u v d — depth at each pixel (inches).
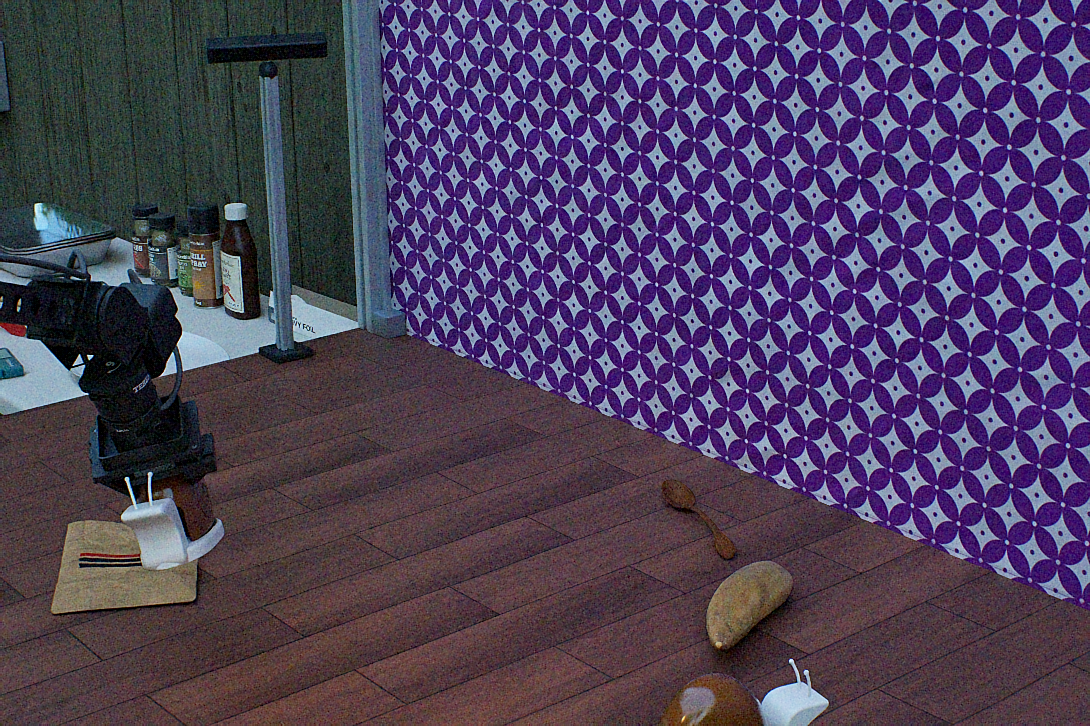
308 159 130.36
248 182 137.34
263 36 103.28
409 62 106.39
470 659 73.45
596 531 84.96
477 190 103.94
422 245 109.46
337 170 127.86
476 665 72.98
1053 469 76.61
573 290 99.12
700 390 92.85
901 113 78.79
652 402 96.00
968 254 77.63
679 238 91.58
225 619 77.01
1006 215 75.64
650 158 91.96
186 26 139.16
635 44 90.98
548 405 100.77
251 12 131.75
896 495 83.90
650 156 91.93
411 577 80.61
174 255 136.50
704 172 89.13
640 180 92.91
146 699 70.72
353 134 109.83
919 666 72.42
